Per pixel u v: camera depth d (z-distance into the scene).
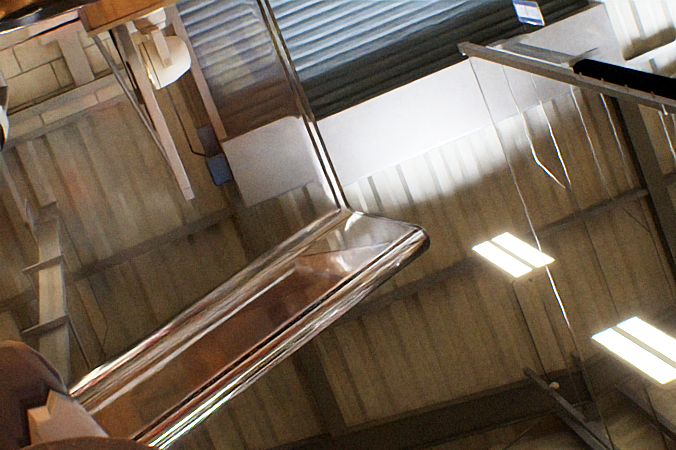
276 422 14.134
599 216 14.337
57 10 0.396
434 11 13.579
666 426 13.238
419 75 13.544
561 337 14.422
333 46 13.494
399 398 14.274
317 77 13.523
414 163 14.002
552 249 14.316
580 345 14.491
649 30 14.124
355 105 13.333
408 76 13.640
